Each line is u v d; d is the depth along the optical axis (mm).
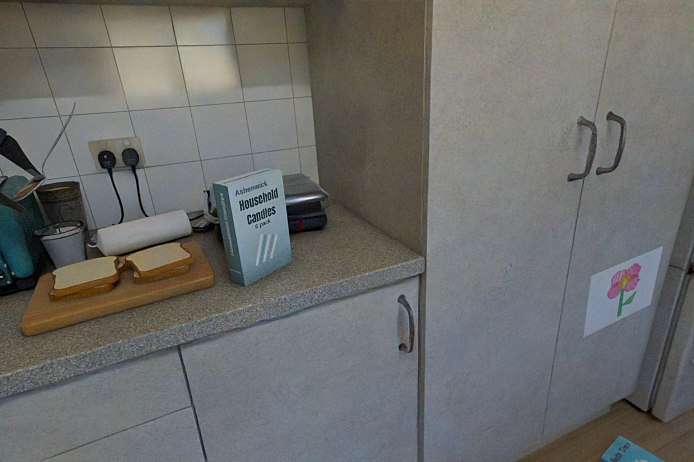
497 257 941
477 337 1004
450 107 754
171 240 1007
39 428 648
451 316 940
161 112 1100
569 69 846
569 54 833
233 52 1127
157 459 755
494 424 1159
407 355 949
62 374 616
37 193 964
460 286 921
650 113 1001
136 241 936
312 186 1023
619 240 1124
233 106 1171
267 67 1176
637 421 1532
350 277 785
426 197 804
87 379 654
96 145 1043
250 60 1151
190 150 1160
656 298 1312
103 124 1055
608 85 909
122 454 722
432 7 677
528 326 1078
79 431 676
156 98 1085
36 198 1047
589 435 1485
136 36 1025
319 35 1111
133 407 702
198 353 720
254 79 1171
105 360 636
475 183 840
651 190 1109
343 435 943
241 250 747
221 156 1201
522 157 872
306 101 1255
